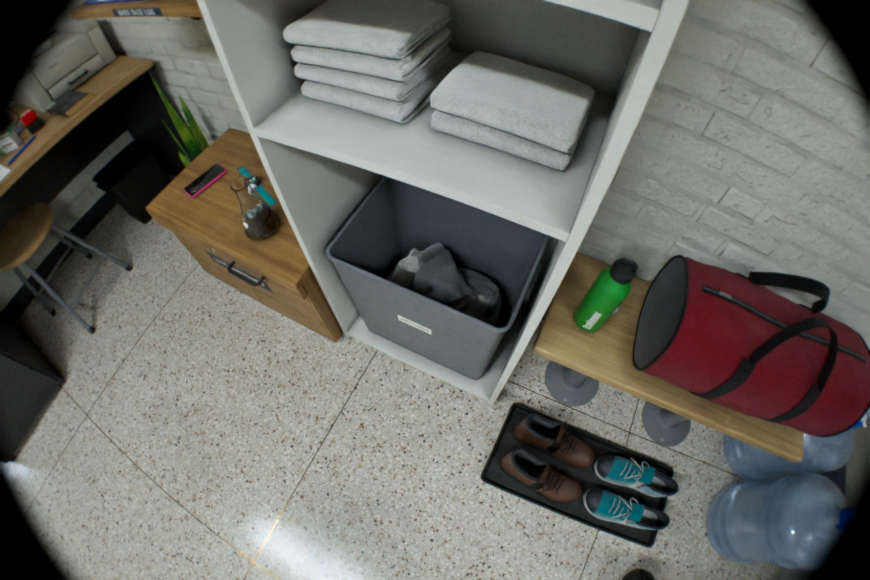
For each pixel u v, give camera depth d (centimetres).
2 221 117.6
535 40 61.6
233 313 141.4
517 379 129.9
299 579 96.9
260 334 137.2
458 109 50.7
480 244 113.0
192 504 105.9
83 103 95.2
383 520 107.0
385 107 55.4
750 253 75.1
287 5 51.2
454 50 70.4
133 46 110.9
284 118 59.0
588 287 95.8
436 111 54.7
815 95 44.2
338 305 116.5
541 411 124.2
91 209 159.8
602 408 124.3
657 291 81.0
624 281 71.4
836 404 58.4
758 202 64.7
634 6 23.3
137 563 94.2
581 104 50.7
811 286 57.9
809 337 62.4
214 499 107.4
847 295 66.7
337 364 132.1
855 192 51.0
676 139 64.9
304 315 122.6
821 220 59.0
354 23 48.7
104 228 164.7
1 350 94.6
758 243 71.5
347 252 100.3
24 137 89.8
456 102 50.2
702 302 66.0
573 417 123.0
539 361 133.1
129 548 96.3
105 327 137.0
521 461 112.9
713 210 72.3
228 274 129.9
